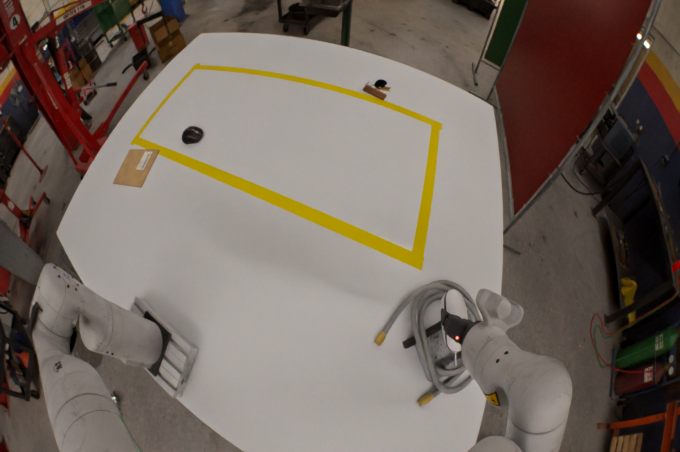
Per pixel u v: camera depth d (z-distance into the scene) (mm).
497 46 1907
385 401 465
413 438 428
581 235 1495
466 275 576
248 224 627
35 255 1120
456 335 350
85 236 604
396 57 2316
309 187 673
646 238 935
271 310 542
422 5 3222
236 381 475
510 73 1533
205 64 973
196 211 643
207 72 939
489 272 578
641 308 877
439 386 439
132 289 543
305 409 458
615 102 2473
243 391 467
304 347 512
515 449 109
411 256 597
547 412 116
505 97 1623
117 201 662
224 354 497
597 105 525
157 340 435
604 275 1320
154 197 664
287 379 483
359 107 811
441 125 792
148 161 723
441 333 485
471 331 309
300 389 475
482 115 840
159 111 845
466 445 409
